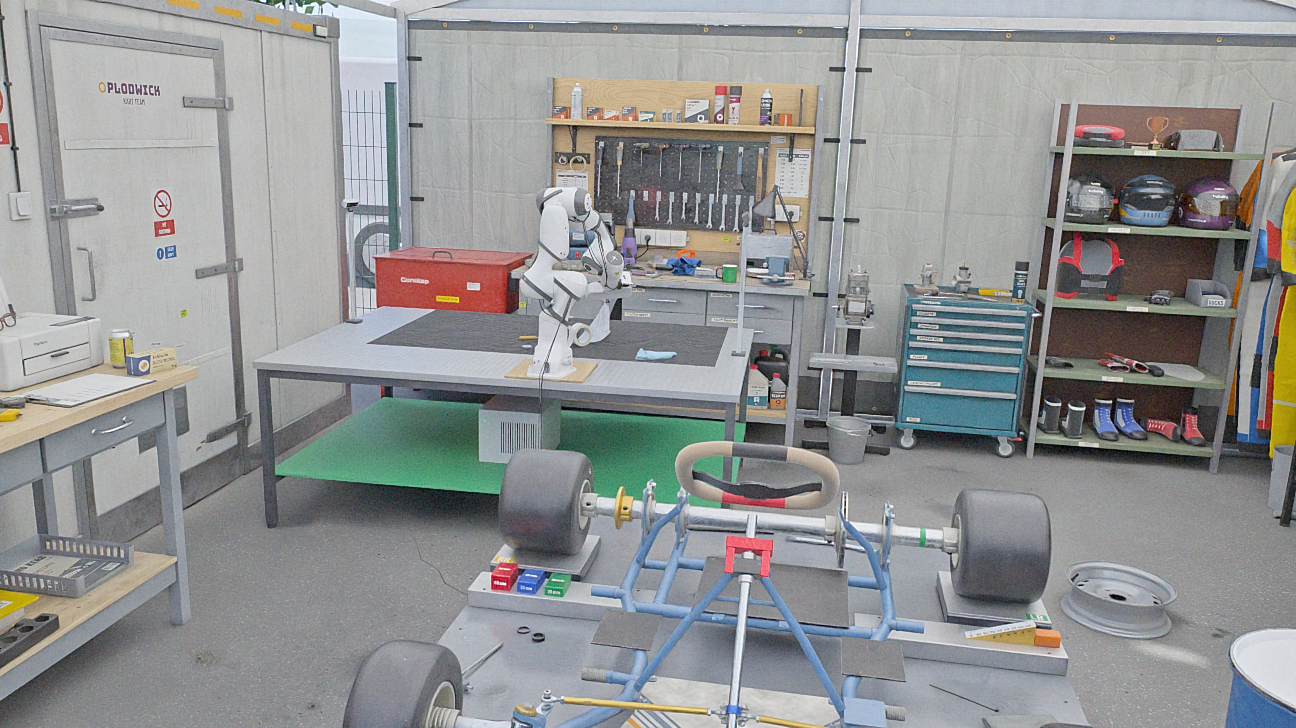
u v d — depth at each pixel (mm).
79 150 3496
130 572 3108
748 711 1831
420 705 1649
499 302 5503
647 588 2667
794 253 5701
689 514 2669
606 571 2760
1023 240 5548
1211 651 3361
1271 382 4895
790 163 5593
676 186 5715
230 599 3479
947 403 5264
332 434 4577
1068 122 4948
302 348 4164
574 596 2509
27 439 2500
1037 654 2306
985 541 2439
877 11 5411
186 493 4239
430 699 1684
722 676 2251
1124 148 5203
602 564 2804
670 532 3042
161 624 3294
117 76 3654
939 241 5629
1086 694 3072
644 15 5602
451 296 5544
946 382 5241
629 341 4521
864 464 5143
